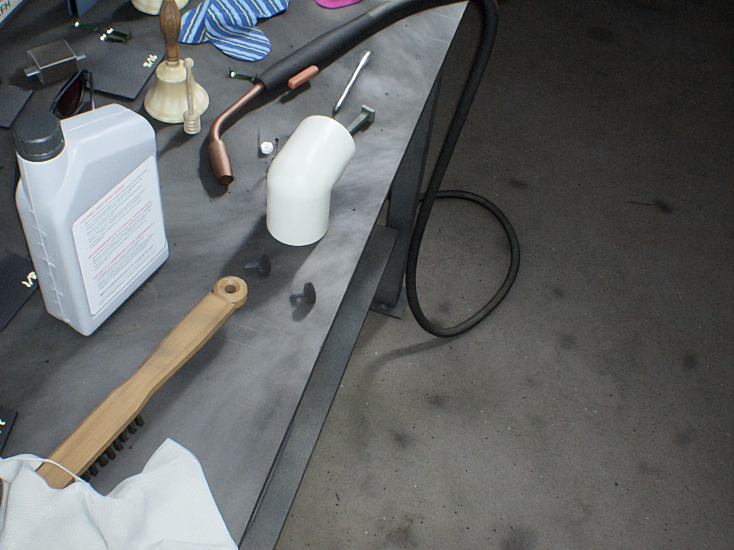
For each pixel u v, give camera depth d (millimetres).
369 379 1958
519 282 2163
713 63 2790
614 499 1830
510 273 2152
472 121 2505
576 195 2363
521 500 1812
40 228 822
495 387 1974
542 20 2839
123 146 831
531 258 2214
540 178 2390
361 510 1769
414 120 1194
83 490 776
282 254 1033
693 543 1783
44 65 1155
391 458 1846
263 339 959
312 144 994
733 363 2071
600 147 2489
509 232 2235
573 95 2619
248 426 894
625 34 2837
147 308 970
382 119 1189
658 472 1877
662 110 2618
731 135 2580
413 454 1856
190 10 1297
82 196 809
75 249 840
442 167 1684
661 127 2569
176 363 882
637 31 2855
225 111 1139
